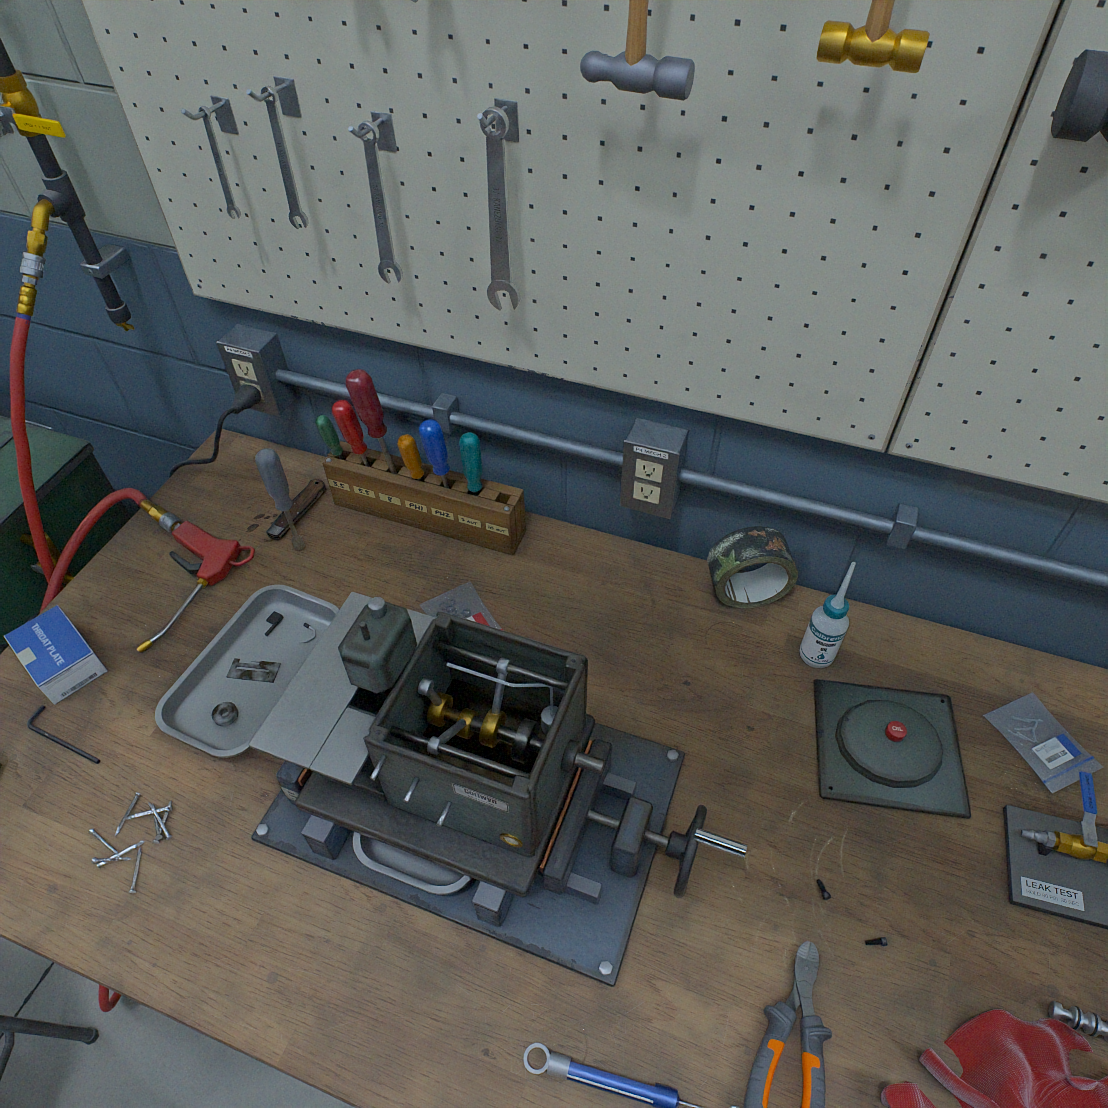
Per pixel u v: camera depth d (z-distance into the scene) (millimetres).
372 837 860
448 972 841
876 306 812
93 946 861
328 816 869
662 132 766
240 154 954
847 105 696
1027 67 634
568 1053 794
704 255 838
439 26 769
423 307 1020
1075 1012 796
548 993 828
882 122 696
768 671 1067
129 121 977
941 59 649
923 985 828
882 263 780
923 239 751
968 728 1011
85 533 1239
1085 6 596
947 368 832
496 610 1134
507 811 761
